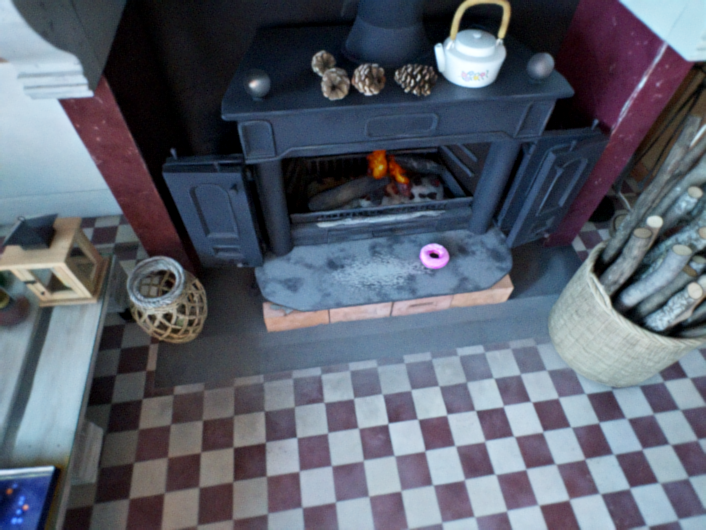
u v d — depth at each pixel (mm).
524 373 1565
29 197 1809
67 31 870
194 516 1274
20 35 759
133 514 1272
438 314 1695
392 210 1656
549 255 1885
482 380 1545
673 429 1464
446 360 1585
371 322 1665
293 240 1648
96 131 1130
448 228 1718
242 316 1665
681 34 1136
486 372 1563
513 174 2094
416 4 1134
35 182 1763
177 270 1421
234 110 1094
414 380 1537
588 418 1477
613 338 1356
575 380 1555
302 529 1263
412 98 1147
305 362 1562
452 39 1142
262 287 1544
